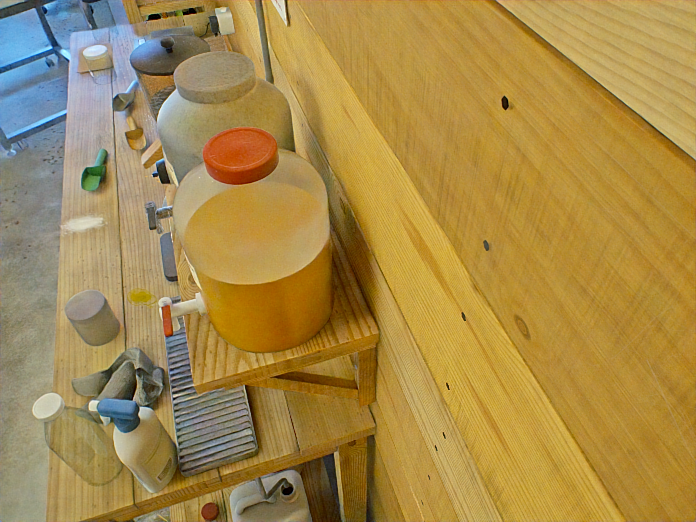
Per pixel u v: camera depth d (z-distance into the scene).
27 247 2.573
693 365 0.230
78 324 1.095
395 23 0.453
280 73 1.103
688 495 0.252
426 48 0.407
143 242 1.363
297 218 0.625
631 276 0.253
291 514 1.331
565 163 0.280
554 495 0.386
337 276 0.864
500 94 0.323
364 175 0.671
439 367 0.571
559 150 0.282
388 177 0.578
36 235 2.627
